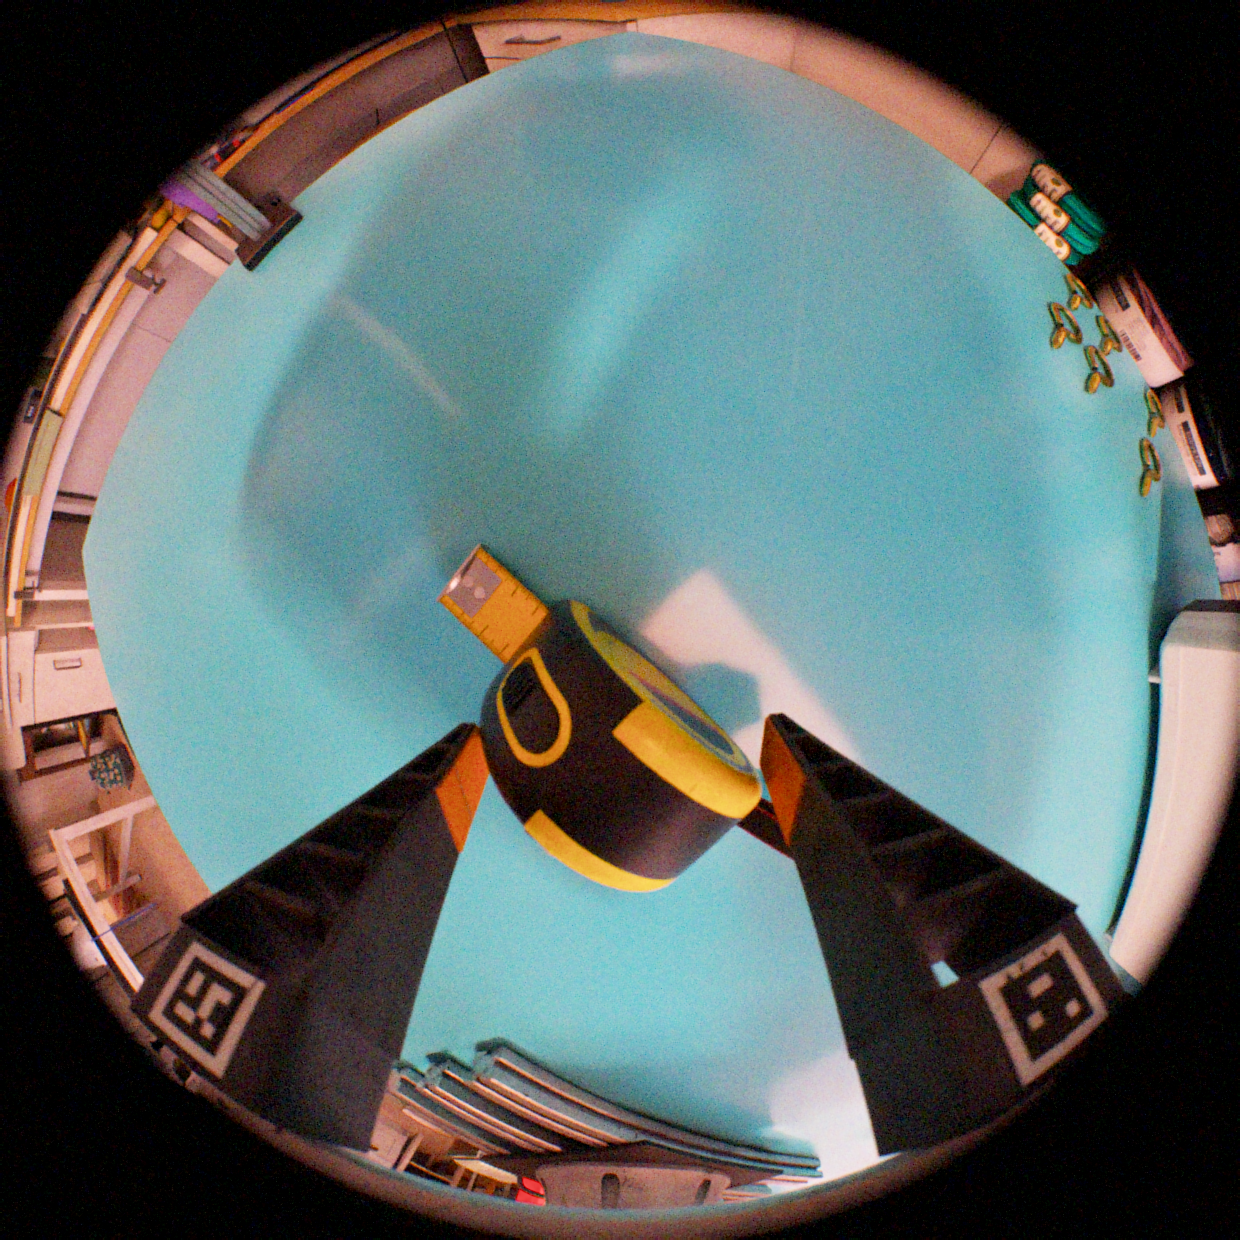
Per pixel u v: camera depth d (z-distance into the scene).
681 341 0.152
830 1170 0.162
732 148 0.141
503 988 0.172
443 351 0.161
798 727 0.101
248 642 0.177
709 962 0.161
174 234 0.246
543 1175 0.135
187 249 0.306
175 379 0.184
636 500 0.157
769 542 0.153
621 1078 0.170
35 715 0.437
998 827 0.146
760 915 0.158
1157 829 0.102
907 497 0.146
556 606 0.131
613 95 0.144
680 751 0.086
